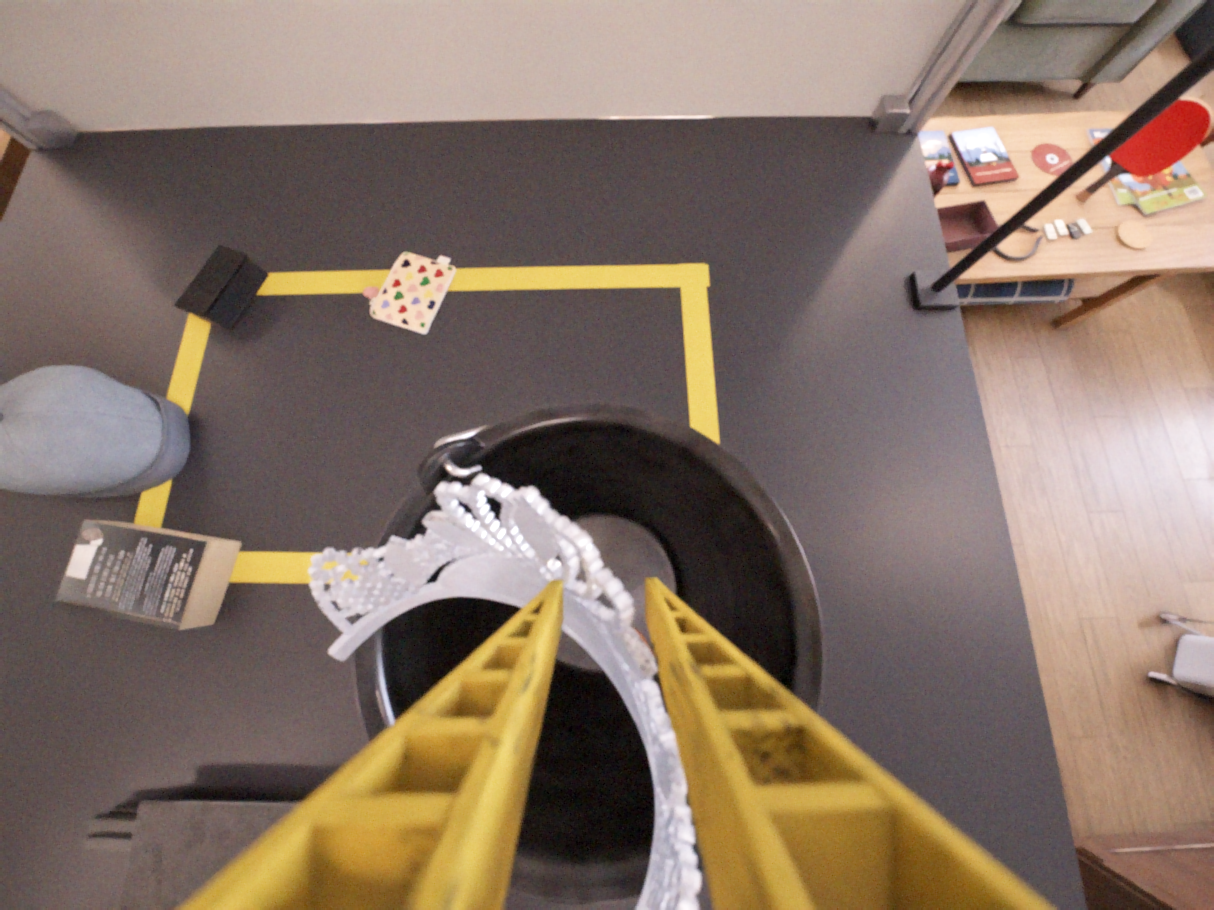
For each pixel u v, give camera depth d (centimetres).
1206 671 116.8
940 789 46.7
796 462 55.7
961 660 49.8
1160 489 136.7
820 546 53.1
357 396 58.7
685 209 65.5
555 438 31.8
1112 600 128.7
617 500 48.3
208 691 49.9
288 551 53.7
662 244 64.0
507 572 16.5
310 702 49.5
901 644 50.3
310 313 61.9
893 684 49.3
